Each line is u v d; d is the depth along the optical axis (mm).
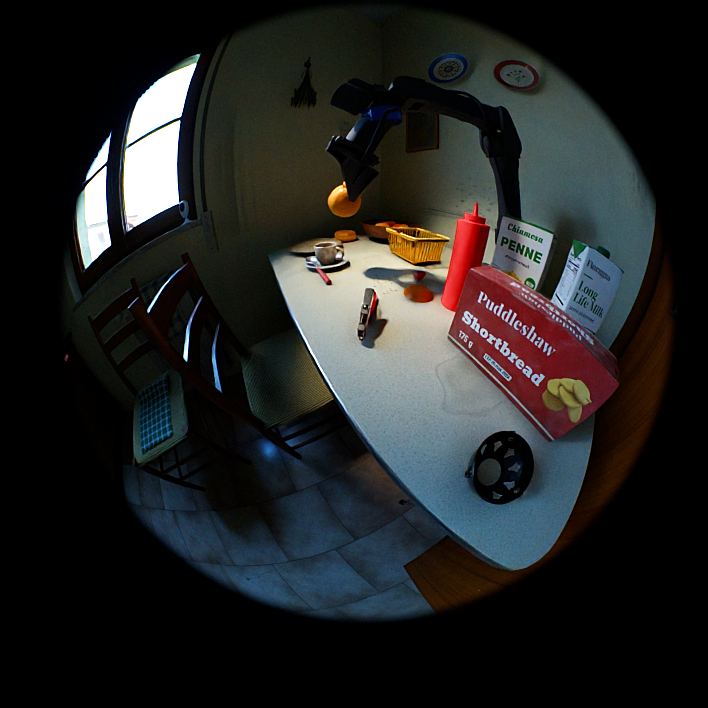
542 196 303
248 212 629
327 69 304
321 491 491
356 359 212
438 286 378
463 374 189
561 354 90
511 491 60
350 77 389
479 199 515
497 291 151
